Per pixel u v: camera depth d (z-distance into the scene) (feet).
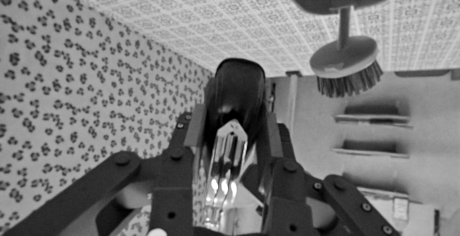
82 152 2.361
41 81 2.063
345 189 0.326
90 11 2.381
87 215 0.266
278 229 0.252
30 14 1.985
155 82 3.074
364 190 6.493
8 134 1.894
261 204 0.722
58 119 2.179
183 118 0.435
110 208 0.339
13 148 1.923
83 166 2.373
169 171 0.316
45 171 2.109
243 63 0.454
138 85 2.866
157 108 3.114
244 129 0.435
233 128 0.418
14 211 1.941
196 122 0.408
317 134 7.893
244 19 2.332
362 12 2.034
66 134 2.238
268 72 3.802
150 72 3.004
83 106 2.355
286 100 8.508
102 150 2.527
